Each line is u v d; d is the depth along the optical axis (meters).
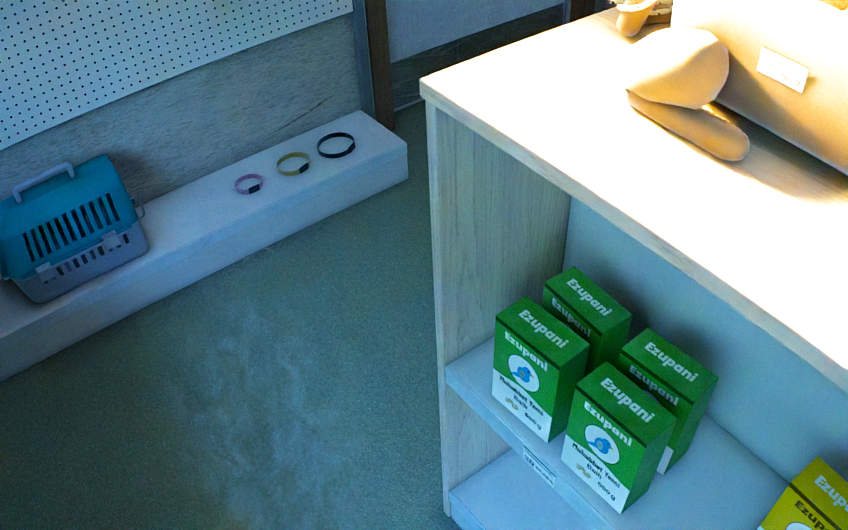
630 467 0.828
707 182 0.623
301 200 2.067
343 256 2.046
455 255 0.956
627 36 0.832
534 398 0.952
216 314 1.902
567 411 0.965
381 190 2.252
